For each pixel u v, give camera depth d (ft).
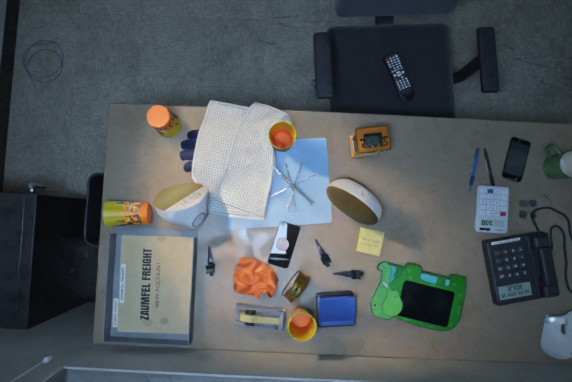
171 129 4.554
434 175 4.724
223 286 4.661
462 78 5.728
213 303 4.651
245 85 7.253
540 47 7.279
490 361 4.621
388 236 4.687
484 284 4.655
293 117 4.765
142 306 4.619
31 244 5.085
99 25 7.321
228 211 4.687
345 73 5.693
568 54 7.271
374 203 4.244
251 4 7.334
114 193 4.722
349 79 5.688
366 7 5.198
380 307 4.612
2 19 6.935
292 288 4.355
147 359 4.241
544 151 4.736
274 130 4.533
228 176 4.666
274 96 7.241
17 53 7.297
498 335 4.623
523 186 4.714
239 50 7.288
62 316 5.734
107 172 4.736
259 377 3.932
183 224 4.372
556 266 4.663
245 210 4.680
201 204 4.344
